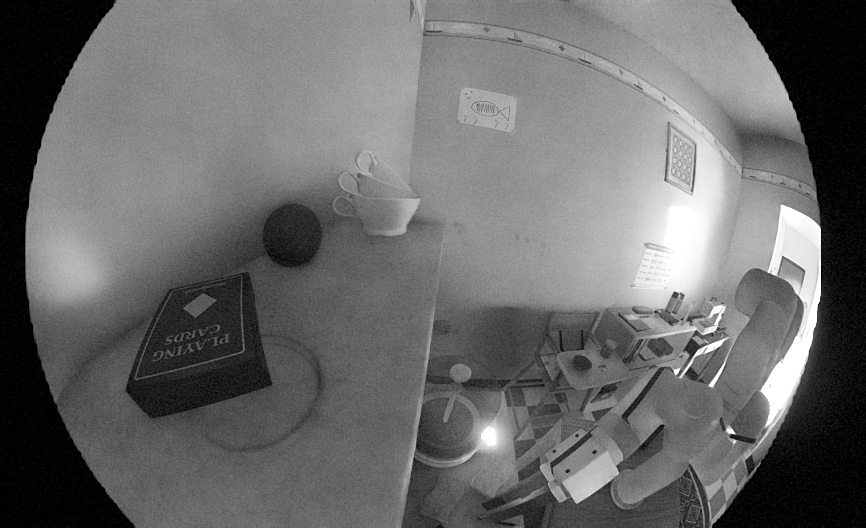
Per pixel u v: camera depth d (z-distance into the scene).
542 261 1.112
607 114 0.772
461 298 1.244
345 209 0.408
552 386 0.856
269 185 0.195
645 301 1.093
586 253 1.059
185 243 0.102
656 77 0.564
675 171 0.753
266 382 0.063
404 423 0.063
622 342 0.895
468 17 0.698
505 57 0.769
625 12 0.355
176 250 0.094
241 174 0.152
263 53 0.118
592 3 0.435
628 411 0.142
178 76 0.053
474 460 0.371
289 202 0.237
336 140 0.321
